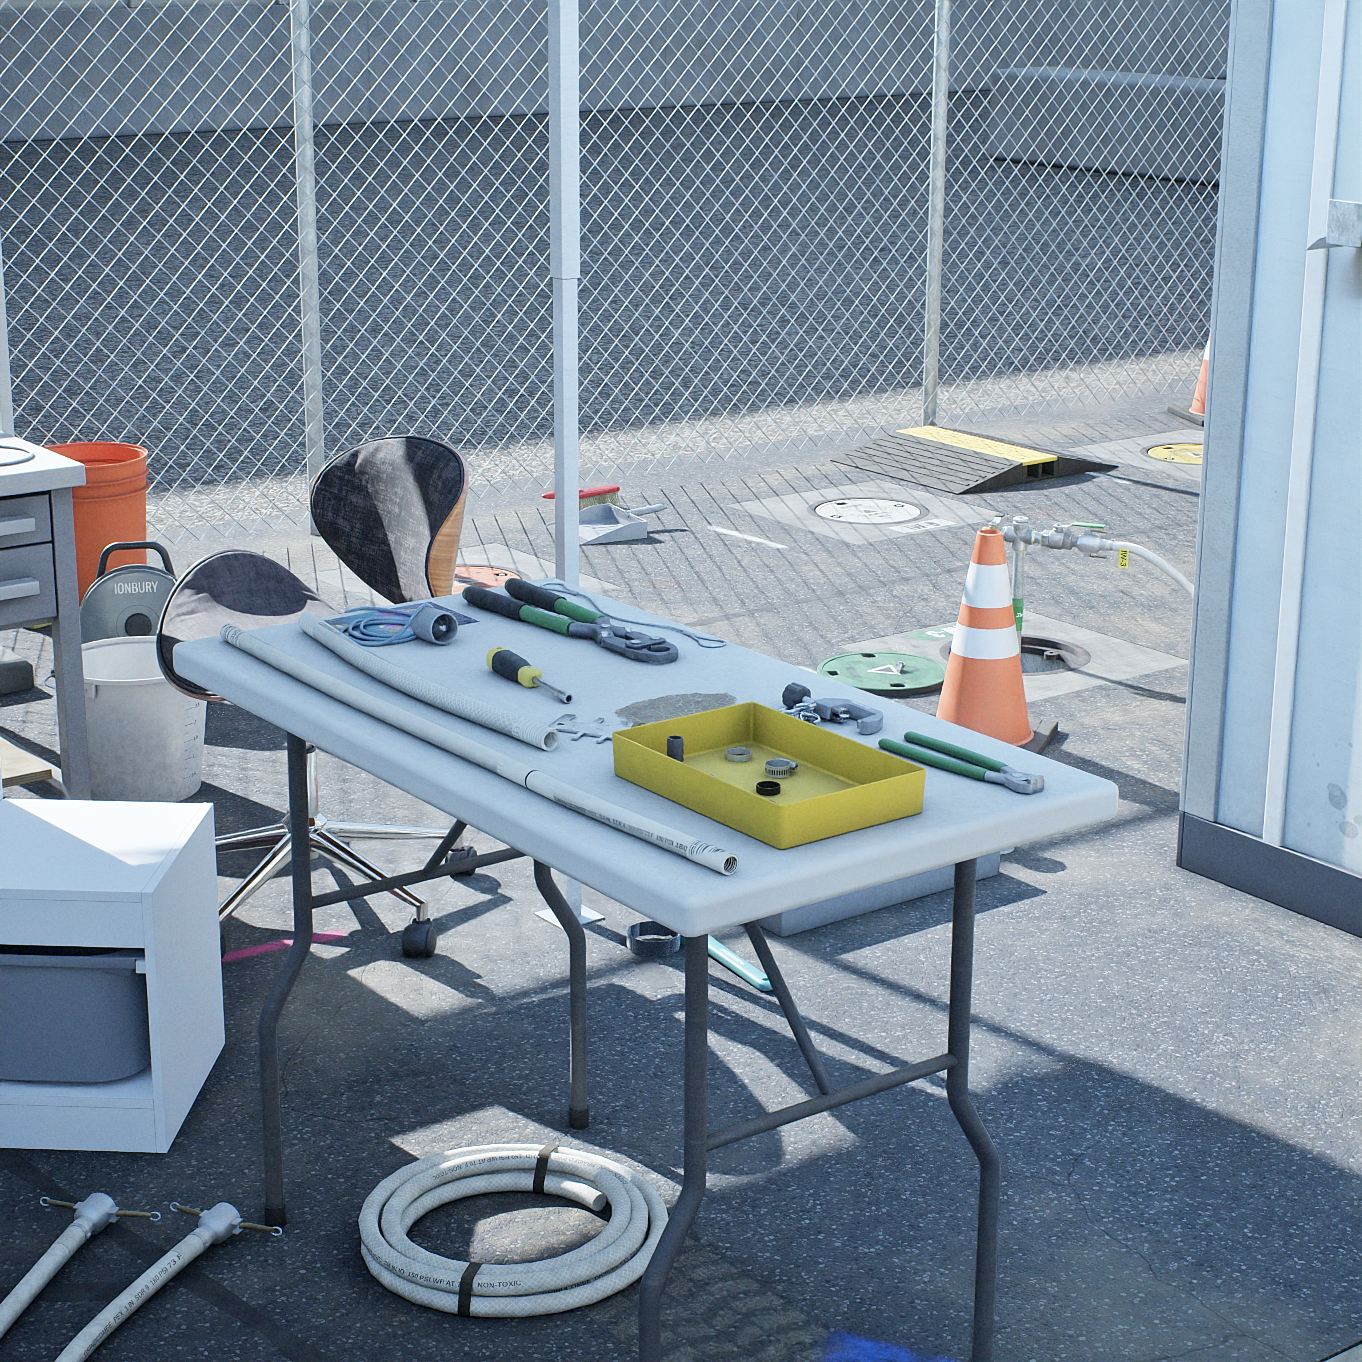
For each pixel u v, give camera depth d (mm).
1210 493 4642
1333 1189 3657
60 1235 3509
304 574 6898
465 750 2915
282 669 3239
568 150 4207
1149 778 5351
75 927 3643
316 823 4569
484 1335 3273
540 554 7122
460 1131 3810
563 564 4406
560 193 4221
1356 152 4279
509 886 4748
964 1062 3000
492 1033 4138
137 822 3893
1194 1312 3337
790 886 2604
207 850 3947
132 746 5084
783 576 6910
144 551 6649
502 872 4816
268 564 4690
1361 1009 4248
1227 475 4603
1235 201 4483
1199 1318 3323
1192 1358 3232
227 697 3272
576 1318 3314
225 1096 3916
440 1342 3257
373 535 4650
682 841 2629
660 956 4441
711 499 7780
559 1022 4179
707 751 2953
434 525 4431
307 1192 3629
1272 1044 4117
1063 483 8022
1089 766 5422
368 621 3461
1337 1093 3950
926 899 4700
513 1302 3305
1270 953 4471
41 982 3692
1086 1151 3763
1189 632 6412
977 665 5449
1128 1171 3704
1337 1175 3697
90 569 6536
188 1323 3296
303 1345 3247
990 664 5446
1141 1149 3770
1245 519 4606
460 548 7182
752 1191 3640
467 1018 4192
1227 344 4552
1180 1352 3246
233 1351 3234
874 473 8142
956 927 2953
